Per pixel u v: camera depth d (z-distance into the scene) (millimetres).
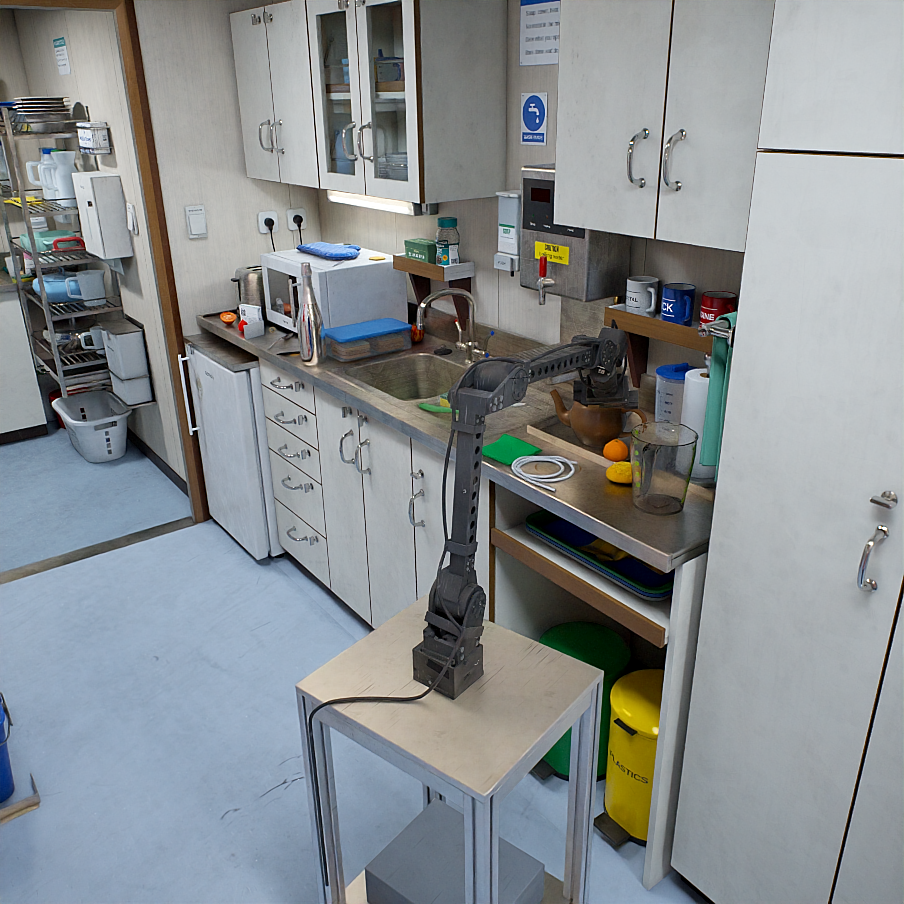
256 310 3136
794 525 1392
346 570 2803
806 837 1538
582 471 1911
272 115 2960
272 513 3208
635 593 1765
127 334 3739
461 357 2751
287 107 2856
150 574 3234
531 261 2277
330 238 3496
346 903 1732
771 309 1327
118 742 2389
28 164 3963
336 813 1623
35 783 2250
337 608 2996
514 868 1686
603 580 1850
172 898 1919
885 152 1128
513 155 2470
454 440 2096
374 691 1476
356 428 2484
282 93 2860
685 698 1739
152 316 3623
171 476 3999
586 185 1841
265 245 3423
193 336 3290
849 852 1467
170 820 2127
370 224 3213
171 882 1958
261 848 2042
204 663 2717
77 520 3662
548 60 2262
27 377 4410
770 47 1221
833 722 1426
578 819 1633
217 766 2296
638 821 2005
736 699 1594
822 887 1537
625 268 2197
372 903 1720
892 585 1276
